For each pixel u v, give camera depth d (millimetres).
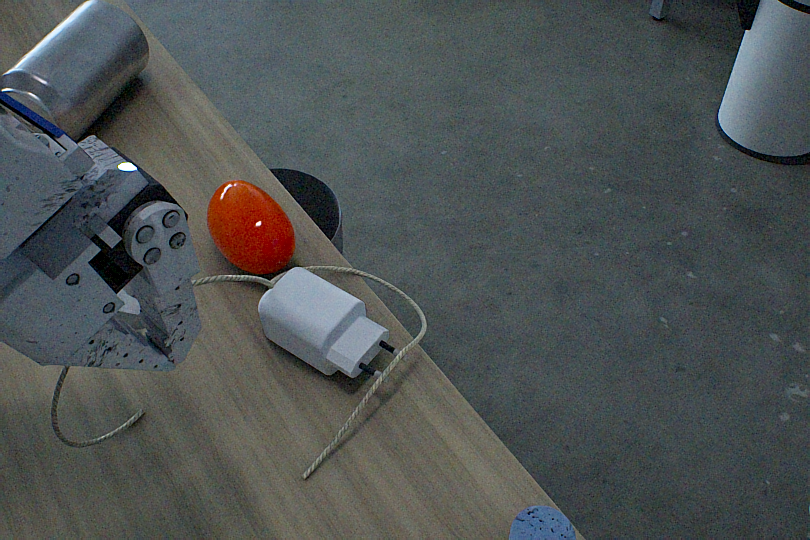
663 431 1423
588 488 1353
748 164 1897
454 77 2166
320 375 450
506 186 1867
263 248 468
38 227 211
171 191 557
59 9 728
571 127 2008
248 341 467
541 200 1832
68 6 731
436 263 1709
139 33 615
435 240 1755
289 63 2233
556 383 1497
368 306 483
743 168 1887
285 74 2197
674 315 1598
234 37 2330
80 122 567
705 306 1611
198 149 587
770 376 1495
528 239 1750
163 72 655
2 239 205
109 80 588
